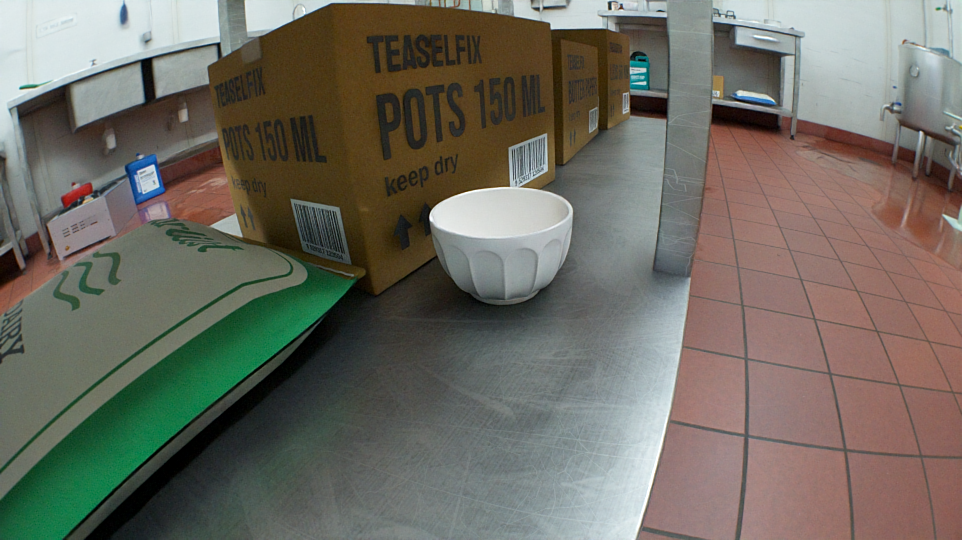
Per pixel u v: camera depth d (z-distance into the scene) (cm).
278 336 24.4
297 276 27.8
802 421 39.6
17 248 99.1
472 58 40.5
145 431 15.4
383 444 21.9
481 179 47.3
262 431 22.3
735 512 31.6
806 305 61.5
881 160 198.2
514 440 22.0
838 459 32.7
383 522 17.2
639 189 60.5
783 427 39.7
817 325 55.9
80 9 119.0
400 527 17.0
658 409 22.9
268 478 19.1
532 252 29.8
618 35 106.5
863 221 96.0
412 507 18.1
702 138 30.4
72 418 11.9
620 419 22.6
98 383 14.0
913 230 88.4
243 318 22.5
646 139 97.5
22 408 9.8
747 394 46.1
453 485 19.4
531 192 38.2
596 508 17.4
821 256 77.5
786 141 218.9
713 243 86.8
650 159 78.0
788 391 44.8
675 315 31.3
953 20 101.0
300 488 18.8
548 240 29.9
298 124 32.7
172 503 16.1
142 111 194.7
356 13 26.9
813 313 59.1
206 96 240.2
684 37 27.1
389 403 25.0
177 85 175.7
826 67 227.0
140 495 15.8
